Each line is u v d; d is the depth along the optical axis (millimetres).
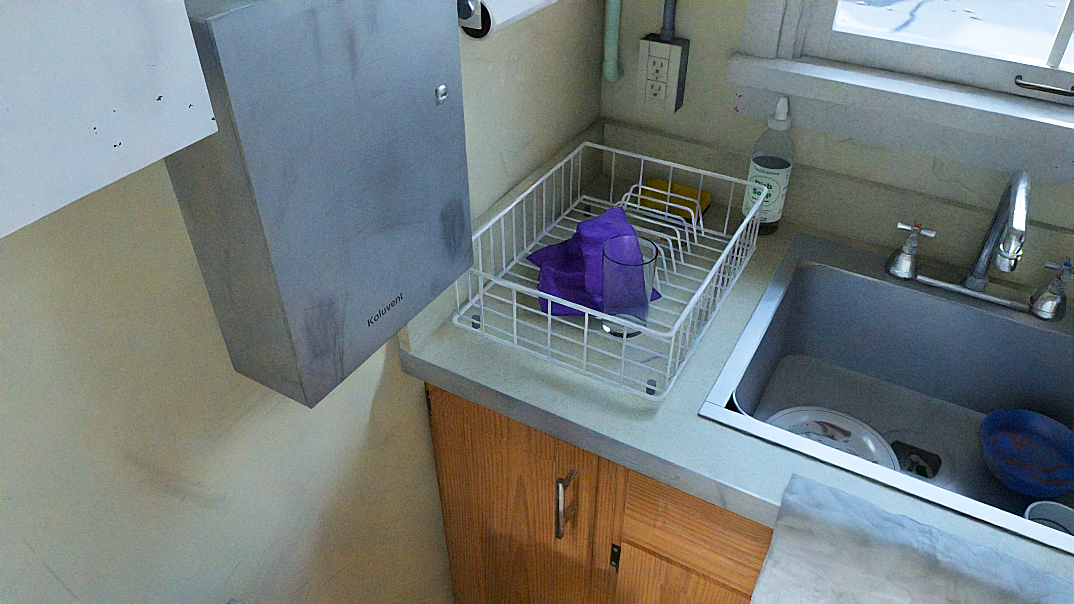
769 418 1104
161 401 669
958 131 1041
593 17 1200
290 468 865
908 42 1051
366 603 1129
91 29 387
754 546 881
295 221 602
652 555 987
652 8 1185
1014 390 1076
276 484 851
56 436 584
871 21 5614
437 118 731
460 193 810
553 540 1095
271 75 535
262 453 814
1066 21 946
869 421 1124
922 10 5867
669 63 1173
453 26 707
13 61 358
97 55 394
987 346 1066
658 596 1046
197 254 649
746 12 1102
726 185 1265
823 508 771
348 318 704
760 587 864
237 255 615
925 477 1038
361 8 593
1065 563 724
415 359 981
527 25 1029
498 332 1017
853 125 1112
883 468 820
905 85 1040
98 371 601
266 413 800
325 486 939
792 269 1127
